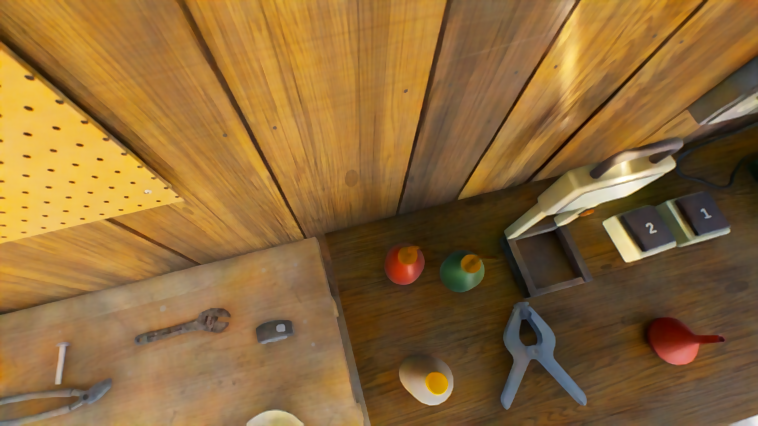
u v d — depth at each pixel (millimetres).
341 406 656
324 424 646
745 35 472
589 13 360
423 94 415
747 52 516
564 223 725
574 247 722
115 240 546
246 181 489
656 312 713
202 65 298
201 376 674
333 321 709
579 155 734
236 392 665
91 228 494
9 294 639
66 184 362
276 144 431
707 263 747
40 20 233
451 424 646
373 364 681
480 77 410
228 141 399
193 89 319
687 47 462
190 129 365
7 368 680
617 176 480
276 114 381
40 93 259
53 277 614
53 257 545
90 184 372
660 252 756
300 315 713
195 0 249
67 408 642
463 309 716
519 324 679
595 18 369
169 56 282
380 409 654
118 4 237
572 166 787
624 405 655
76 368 680
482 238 768
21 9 225
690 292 726
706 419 647
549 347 658
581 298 723
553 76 447
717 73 553
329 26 297
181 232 585
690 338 643
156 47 272
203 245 661
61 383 671
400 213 783
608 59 444
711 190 805
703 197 739
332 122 419
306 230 735
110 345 694
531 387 666
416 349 690
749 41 489
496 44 366
